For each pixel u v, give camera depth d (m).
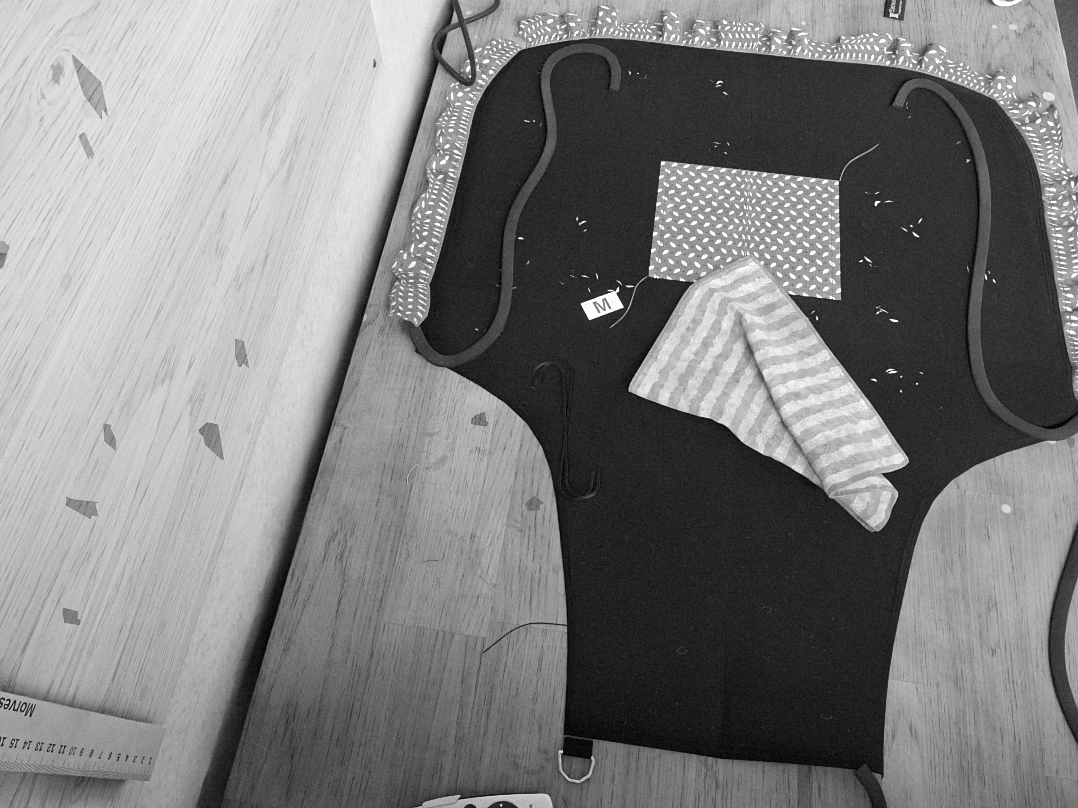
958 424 0.762
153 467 0.474
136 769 0.467
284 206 0.609
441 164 0.901
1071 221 0.872
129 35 0.399
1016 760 0.634
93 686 0.442
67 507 0.400
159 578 0.497
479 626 0.683
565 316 0.819
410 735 0.645
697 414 0.750
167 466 0.490
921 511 0.726
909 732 0.644
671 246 0.860
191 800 0.618
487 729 0.646
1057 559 0.707
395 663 0.670
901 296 0.830
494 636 0.679
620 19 1.021
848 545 0.712
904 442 0.756
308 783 0.629
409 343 0.808
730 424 0.743
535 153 0.919
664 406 0.774
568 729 0.645
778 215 0.878
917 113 0.945
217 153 0.500
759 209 0.882
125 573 0.459
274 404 0.679
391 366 0.796
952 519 0.724
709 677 0.663
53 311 0.371
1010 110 0.941
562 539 0.716
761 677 0.660
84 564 0.420
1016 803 0.621
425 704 0.655
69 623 0.413
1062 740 0.641
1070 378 0.776
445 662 0.670
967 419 0.764
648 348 0.803
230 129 0.512
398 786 0.628
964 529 0.720
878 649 0.670
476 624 0.684
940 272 0.844
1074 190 0.894
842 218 0.876
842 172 0.903
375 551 0.712
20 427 0.360
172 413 0.488
